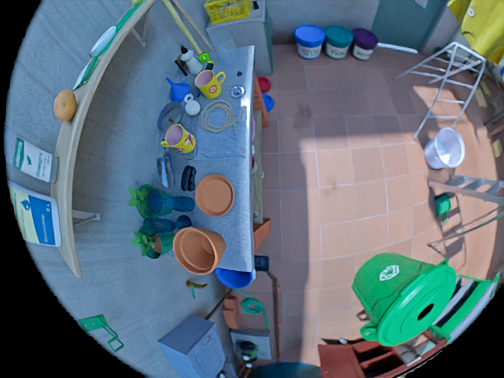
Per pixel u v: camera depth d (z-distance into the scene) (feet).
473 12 0.664
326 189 4.263
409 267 1.953
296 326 2.811
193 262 1.341
